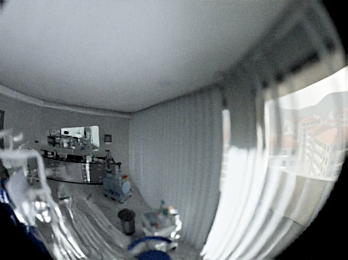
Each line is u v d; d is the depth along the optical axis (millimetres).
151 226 812
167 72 999
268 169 1542
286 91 1141
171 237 782
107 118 3759
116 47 634
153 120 2332
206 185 1012
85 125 3265
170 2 337
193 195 1146
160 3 344
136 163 3007
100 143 3439
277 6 166
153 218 982
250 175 511
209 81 1144
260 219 218
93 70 907
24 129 1489
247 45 513
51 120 2543
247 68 755
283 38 305
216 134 1056
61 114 2811
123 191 2121
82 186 2257
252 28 372
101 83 1236
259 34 390
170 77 1102
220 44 570
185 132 1529
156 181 1951
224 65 799
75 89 1405
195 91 1422
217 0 288
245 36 447
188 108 1509
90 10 320
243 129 703
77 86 1287
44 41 379
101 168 2858
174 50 683
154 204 1808
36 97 1800
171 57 765
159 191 1725
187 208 1084
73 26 378
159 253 401
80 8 287
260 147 433
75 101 2267
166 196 1546
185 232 948
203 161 1170
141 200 2282
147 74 1043
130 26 473
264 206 243
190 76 1059
